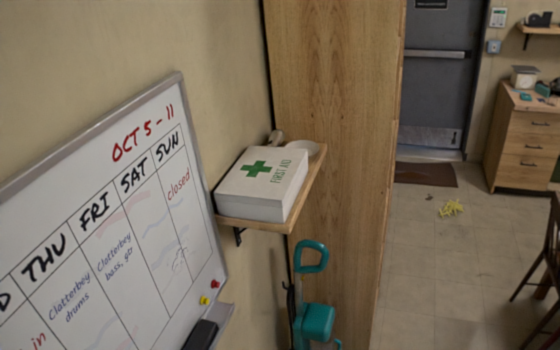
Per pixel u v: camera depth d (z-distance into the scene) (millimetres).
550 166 2722
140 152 614
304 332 1417
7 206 389
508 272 2331
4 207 385
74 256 495
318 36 1024
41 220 437
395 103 1579
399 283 2373
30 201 419
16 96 395
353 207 1325
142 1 580
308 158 1091
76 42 468
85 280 518
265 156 991
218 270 953
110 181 552
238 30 935
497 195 3034
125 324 613
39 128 432
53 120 451
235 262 1085
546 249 1845
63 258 476
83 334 518
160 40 642
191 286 826
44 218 441
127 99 583
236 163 974
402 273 2442
